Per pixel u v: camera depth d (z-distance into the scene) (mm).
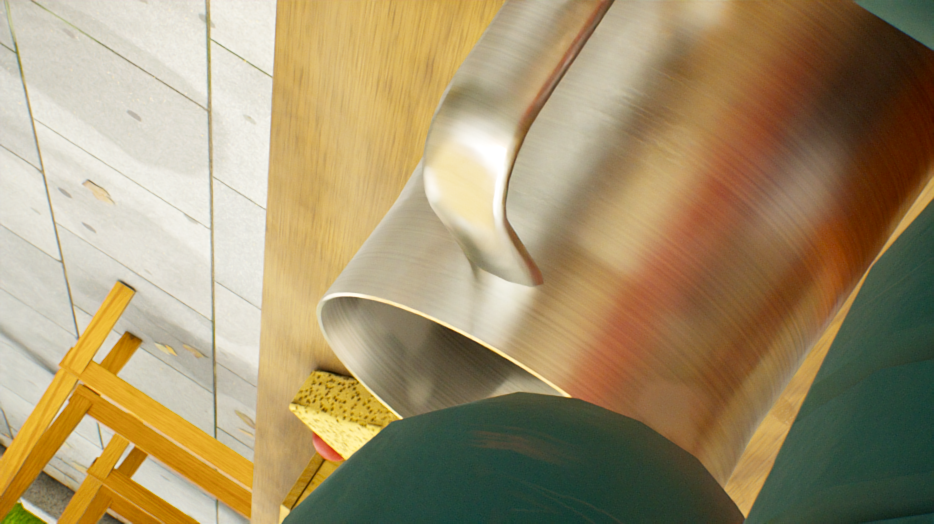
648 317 502
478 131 462
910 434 70
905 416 71
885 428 71
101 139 4229
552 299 499
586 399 494
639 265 504
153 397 5878
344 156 983
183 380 5523
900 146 536
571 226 506
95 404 5301
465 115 464
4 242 5358
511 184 514
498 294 500
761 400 530
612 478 102
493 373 594
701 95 514
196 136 3903
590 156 511
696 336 507
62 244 5061
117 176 4374
